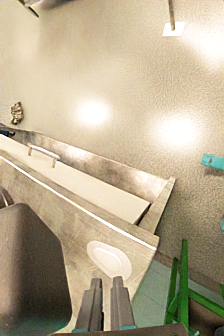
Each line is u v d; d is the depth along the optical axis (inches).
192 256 36.77
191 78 35.48
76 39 53.38
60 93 58.08
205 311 20.74
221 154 33.16
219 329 19.32
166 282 31.42
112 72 46.44
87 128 52.00
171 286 29.26
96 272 9.00
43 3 62.93
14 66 75.58
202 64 34.01
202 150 35.21
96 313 3.77
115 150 47.05
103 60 47.88
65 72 56.52
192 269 36.68
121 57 44.66
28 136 55.09
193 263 36.65
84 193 12.40
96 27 48.75
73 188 12.77
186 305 19.47
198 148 35.64
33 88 66.96
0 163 14.56
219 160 26.02
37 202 11.59
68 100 56.03
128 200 13.45
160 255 39.93
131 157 44.57
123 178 36.53
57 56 58.63
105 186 15.55
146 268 7.39
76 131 54.47
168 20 37.14
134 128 43.74
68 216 9.94
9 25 78.69
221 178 33.32
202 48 33.71
